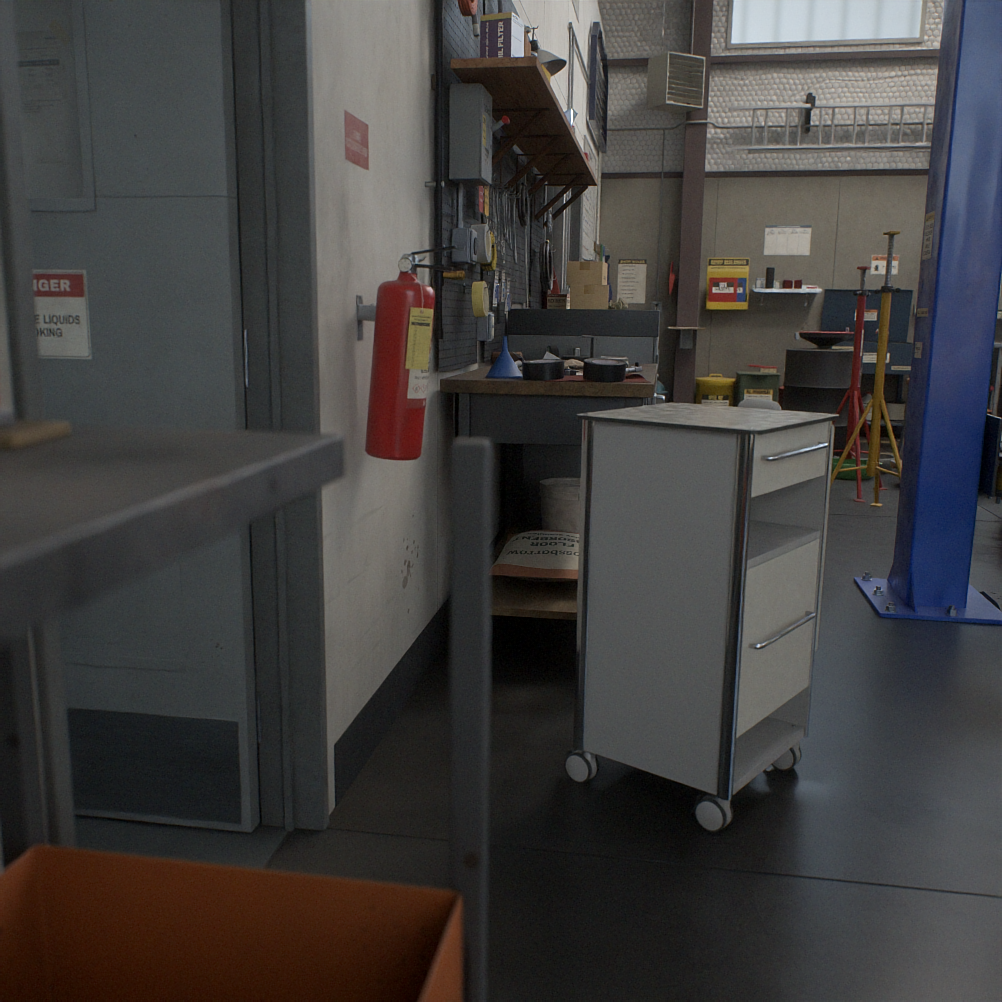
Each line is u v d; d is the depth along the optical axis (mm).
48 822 1134
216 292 1848
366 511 2326
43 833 1016
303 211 1847
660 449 2046
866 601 3838
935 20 9015
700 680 2062
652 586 2105
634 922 1782
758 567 2026
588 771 2287
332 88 1970
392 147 2410
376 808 2183
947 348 3541
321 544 1986
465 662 874
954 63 3396
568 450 4180
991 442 3548
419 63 2630
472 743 887
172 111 1798
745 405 2387
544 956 1685
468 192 3225
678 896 1864
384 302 2134
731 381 9468
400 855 1994
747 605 2007
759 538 2183
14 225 1012
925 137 9207
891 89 9181
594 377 2857
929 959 1689
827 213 9389
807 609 2280
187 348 1878
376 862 1968
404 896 916
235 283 1861
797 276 9539
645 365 3909
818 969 1660
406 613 2748
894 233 5255
